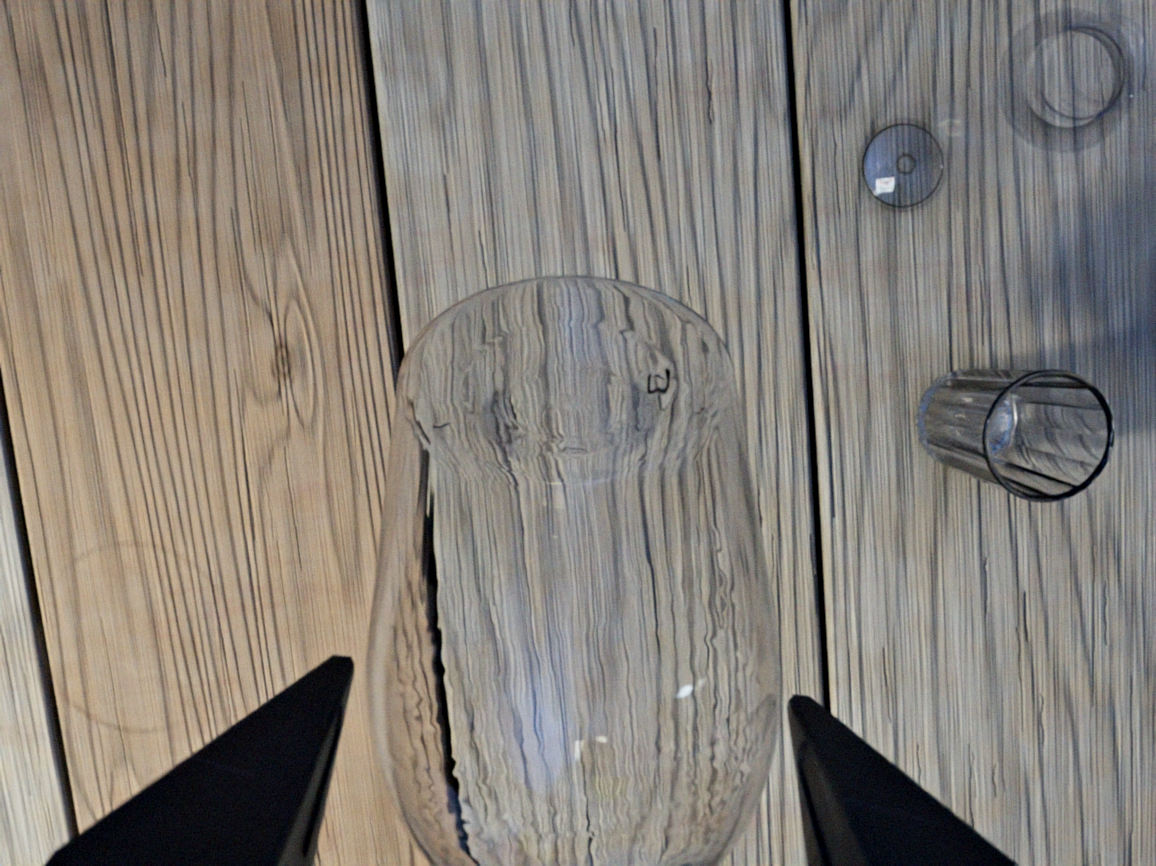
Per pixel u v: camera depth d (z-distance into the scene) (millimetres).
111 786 359
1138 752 361
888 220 335
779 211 334
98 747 357
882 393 343
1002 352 341
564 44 326
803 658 355
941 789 362
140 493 345
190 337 338
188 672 354
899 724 359
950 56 328
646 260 336
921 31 327
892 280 338
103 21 324
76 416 341
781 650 355
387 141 330
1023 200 334
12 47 325
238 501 346
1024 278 338
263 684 355
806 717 151
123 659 353
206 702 355
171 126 328
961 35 327
